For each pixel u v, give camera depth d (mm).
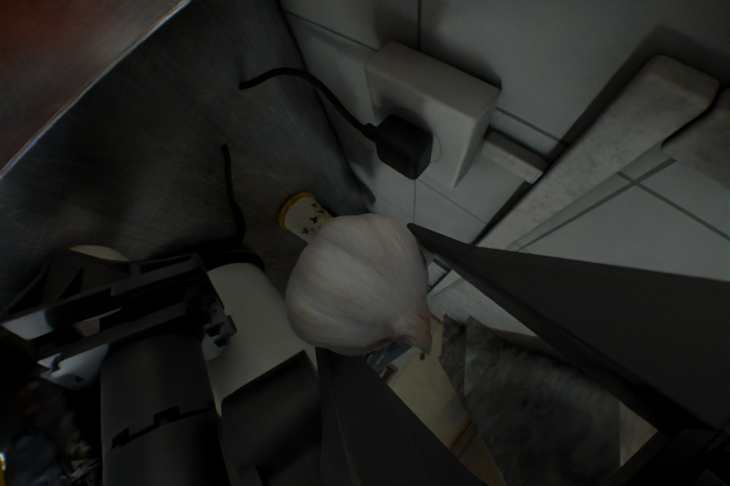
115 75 151
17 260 162
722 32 68
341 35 189
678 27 74
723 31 68
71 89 146
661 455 56
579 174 130
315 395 131
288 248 461
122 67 151
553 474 382
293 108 283
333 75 244
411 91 145
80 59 156
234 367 244
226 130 237
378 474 60
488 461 2144
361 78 218
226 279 290
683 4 69
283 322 293
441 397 2784
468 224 317
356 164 421
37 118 143
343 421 66
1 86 193
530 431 497
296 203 377
